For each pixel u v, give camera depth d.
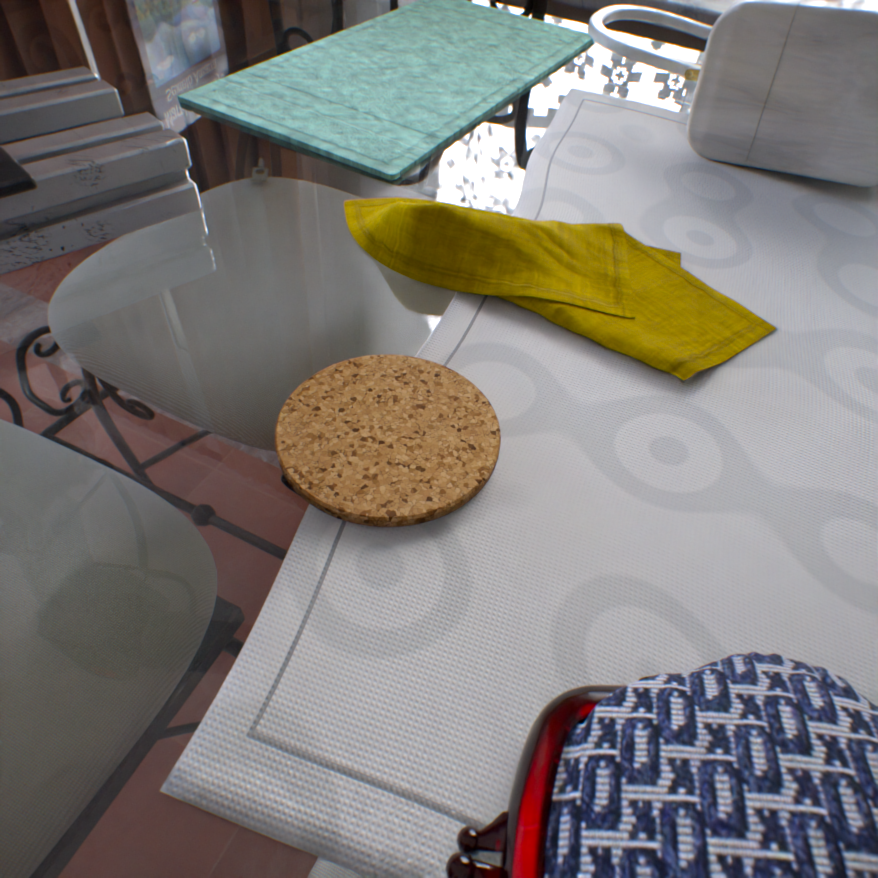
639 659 0.200
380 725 0.180
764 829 0.133
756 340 0.313
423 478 0.230
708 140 0.440
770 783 0.139
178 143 0.319
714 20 0.795
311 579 0.208
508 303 0.317
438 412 0.254
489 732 0.181
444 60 0.527
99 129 0.318
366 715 0.181
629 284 0.332
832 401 0.290
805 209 0.413
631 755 0.154
